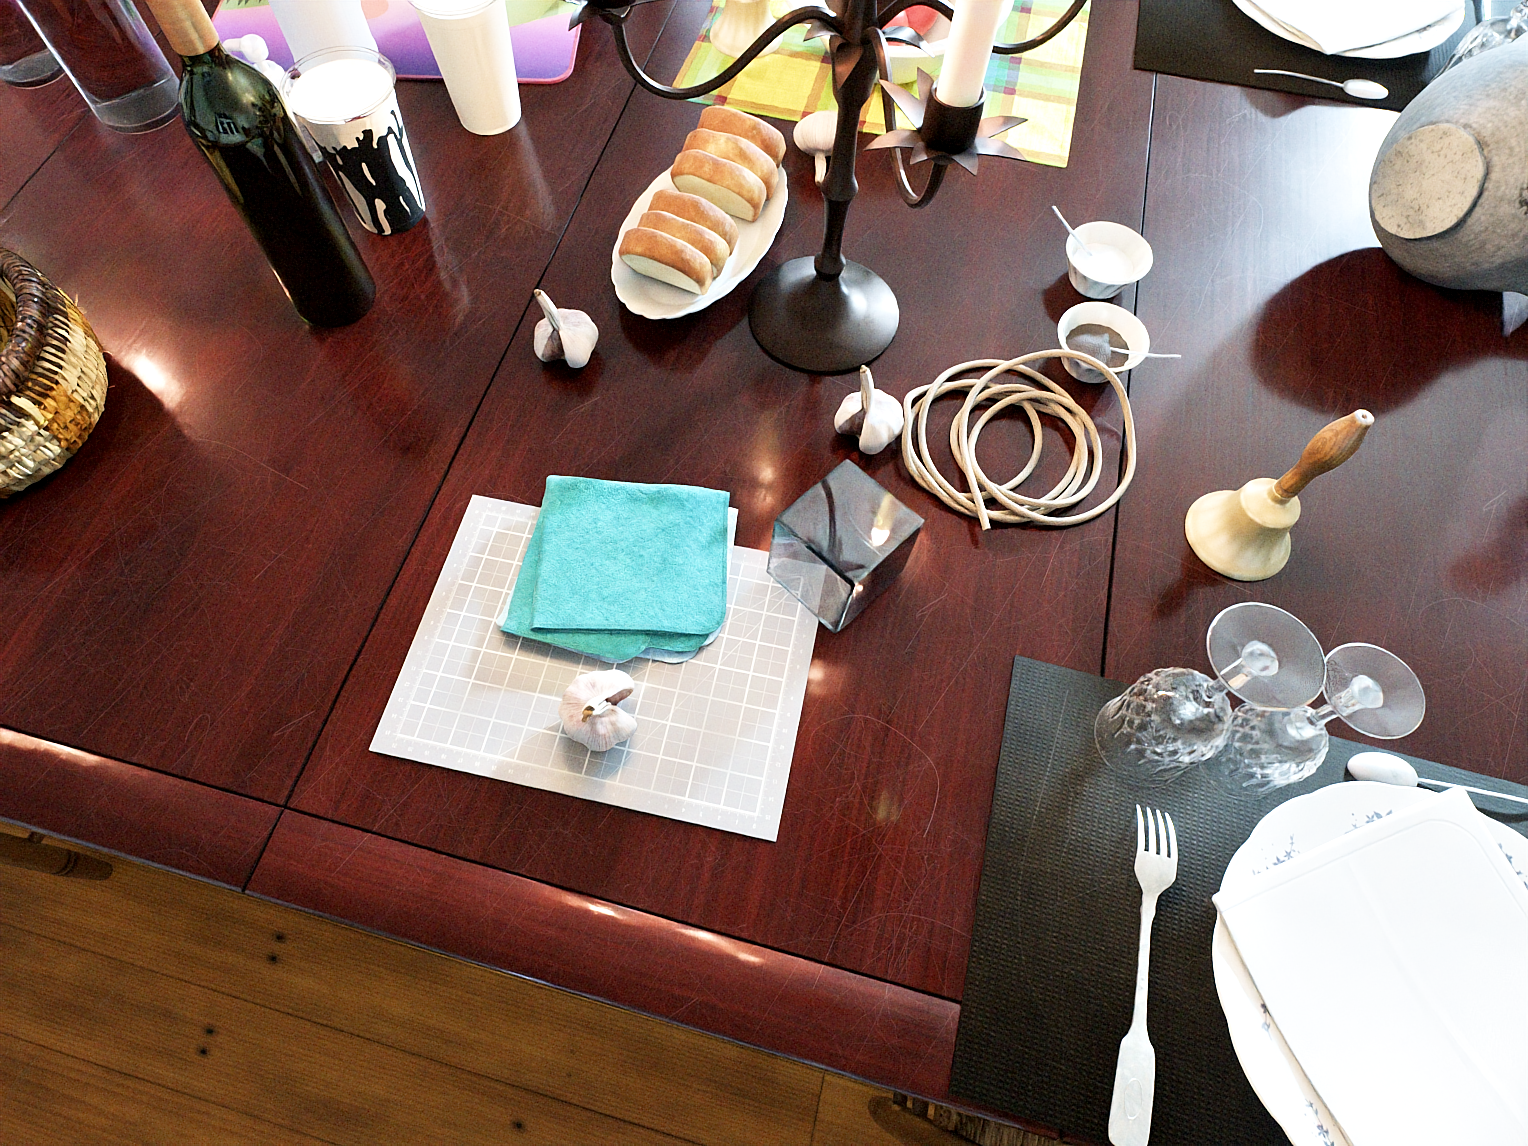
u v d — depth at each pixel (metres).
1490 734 0.648
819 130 0.865
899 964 0.578
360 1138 1.181
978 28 0.417
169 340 0.805
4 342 0.784
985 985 0.571
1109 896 0.595
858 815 0.620
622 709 0.651
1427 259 0.777
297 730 0.645
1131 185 0.898
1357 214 0.881
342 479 0.740
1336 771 0.633
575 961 0.578
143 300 0.826
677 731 0.644
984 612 0.689
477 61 0.850
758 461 0.750
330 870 0.602
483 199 0.886
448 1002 1.254
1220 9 1.023
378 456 0.750
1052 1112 0.540
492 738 0.641
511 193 0.890
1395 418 0.772
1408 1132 0.514
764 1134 1.185
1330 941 0.567
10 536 0.715
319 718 0.649
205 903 1.310
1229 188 0.897
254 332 0.809
